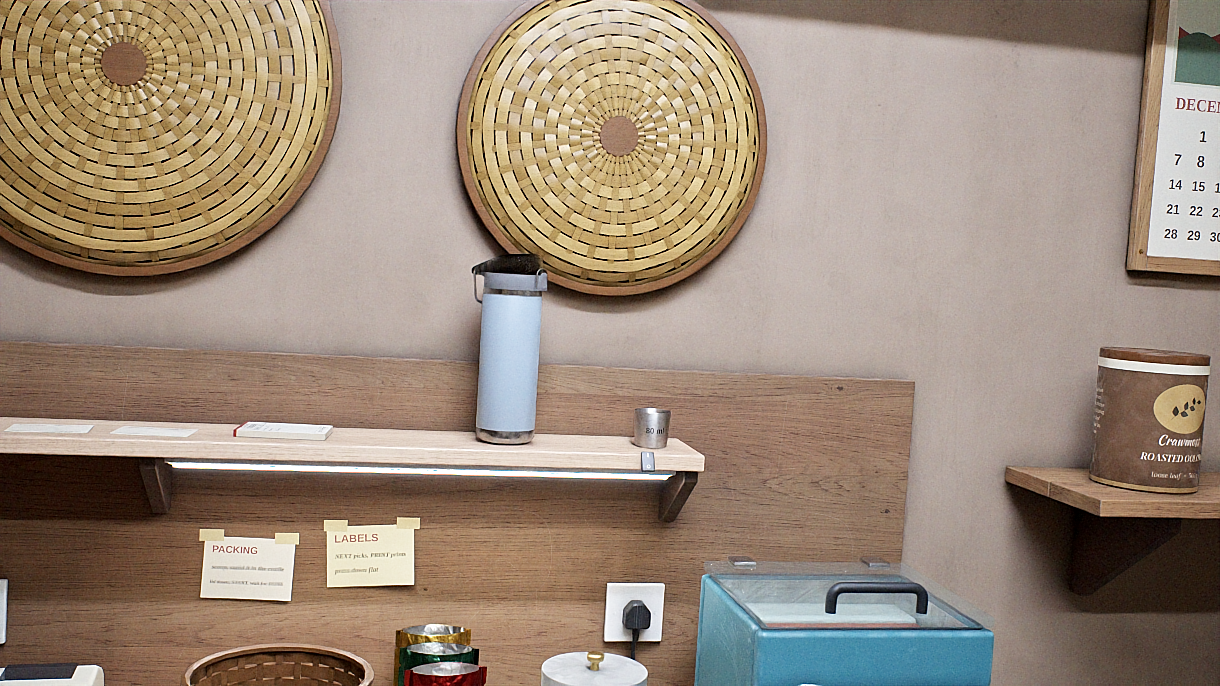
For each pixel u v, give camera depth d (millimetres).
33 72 1549
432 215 1707
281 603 1685
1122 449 1753
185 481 1647
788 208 1811
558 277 1724
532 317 1612
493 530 1736
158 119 1582
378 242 1695
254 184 1618
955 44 1843
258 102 1607
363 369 1682
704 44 1726
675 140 1721
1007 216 1882
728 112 1739
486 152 1678
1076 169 1900
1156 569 1984
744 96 1751
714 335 1803
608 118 1700
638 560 1783
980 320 1887
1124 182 1918
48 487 1612
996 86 1862
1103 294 1926
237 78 1597
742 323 1810
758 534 1817
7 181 1557
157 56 1576
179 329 1652
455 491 1721
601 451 1615
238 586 1669
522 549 1747
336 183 1678
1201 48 1905
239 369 1649
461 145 1682
